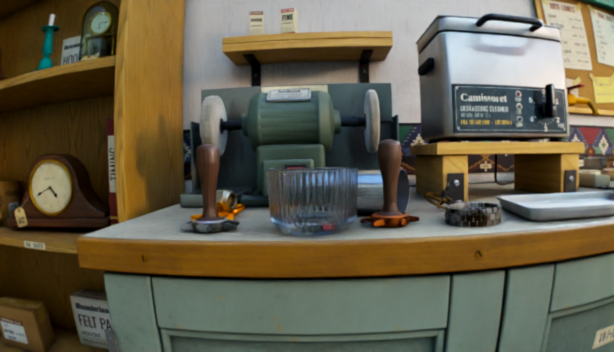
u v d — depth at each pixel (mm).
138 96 682
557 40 559
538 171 622
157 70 765
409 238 330
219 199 463
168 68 824
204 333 346
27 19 921
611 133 888
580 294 326
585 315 338
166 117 820
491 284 329
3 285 968
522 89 547
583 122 891
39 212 735
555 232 319
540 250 320
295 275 329
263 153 581
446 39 551
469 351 333
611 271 324
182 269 333
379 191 441
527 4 882
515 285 328
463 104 552
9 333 738
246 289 338
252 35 785
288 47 783
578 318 338
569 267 326
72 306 876
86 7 911
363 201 454
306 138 579
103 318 873
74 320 957
